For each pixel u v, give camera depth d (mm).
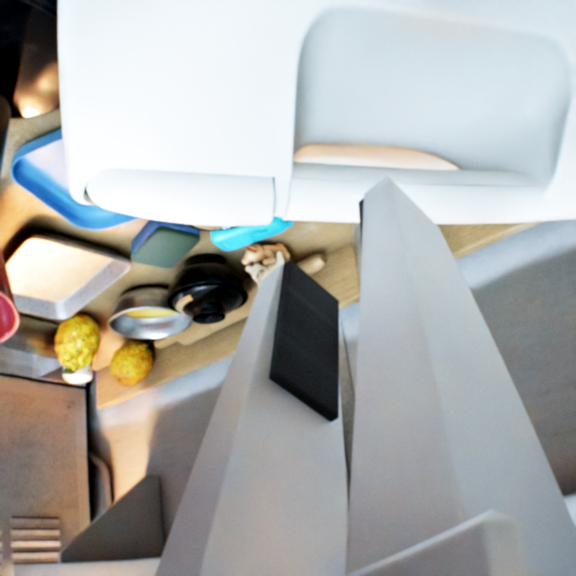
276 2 194
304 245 908
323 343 106
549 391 714
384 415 56
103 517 1034
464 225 794
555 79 238
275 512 75
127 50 189
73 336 978
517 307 769
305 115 235
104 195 209
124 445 1274
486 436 55
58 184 676
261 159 214
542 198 248
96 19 182
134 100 196
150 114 200
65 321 992
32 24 434
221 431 83
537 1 214
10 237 766
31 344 978
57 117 575
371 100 239
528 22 217
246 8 192
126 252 853
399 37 218
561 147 242
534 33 220
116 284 942
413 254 79
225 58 198
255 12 194
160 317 1034
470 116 253
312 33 206
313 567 73
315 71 224
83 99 192
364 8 203
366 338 69
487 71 238
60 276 888
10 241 775
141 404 1264
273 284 111
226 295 859
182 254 816
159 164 208
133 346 1133
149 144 204
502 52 230
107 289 954
